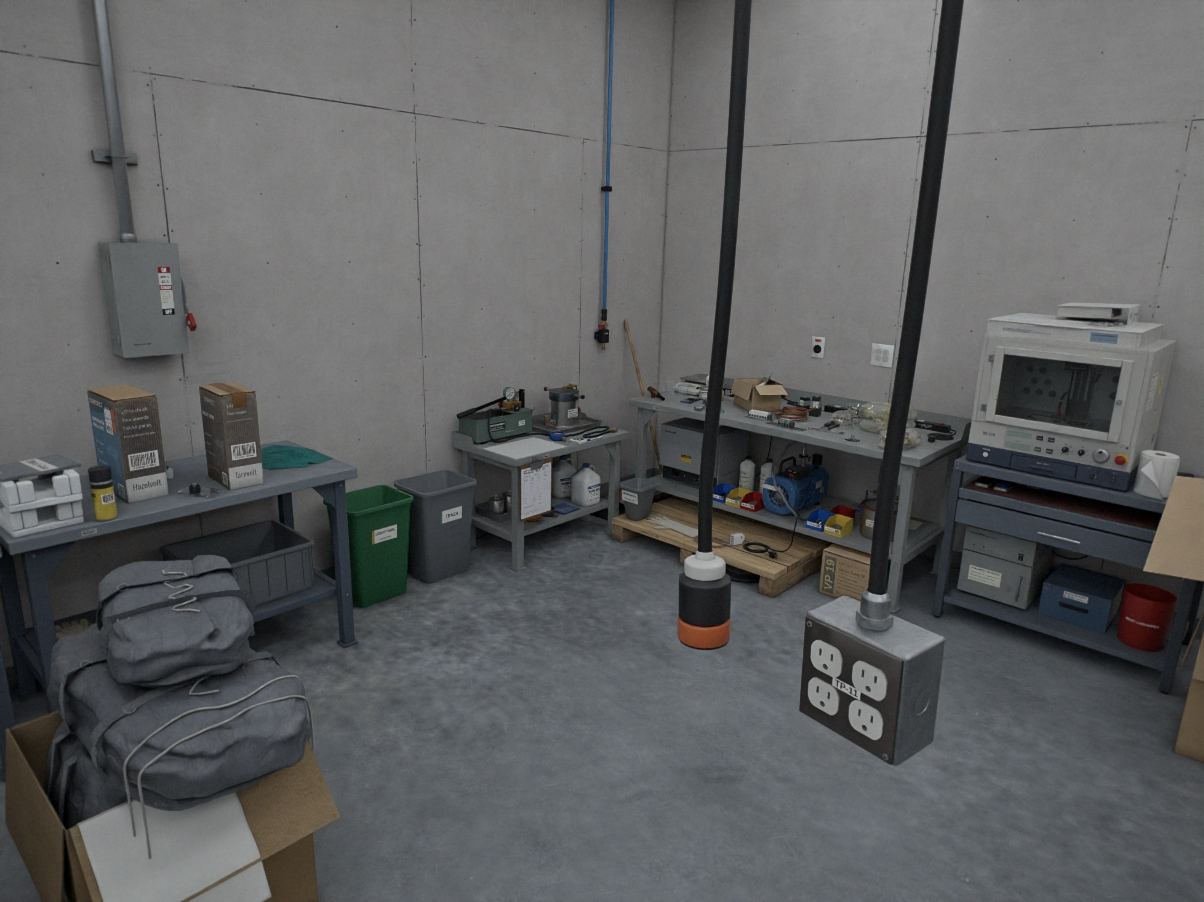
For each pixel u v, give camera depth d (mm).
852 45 4463
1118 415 3287
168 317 3184
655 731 2988
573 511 4735
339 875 2286
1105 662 3575
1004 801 2665
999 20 3948
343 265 3834
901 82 4317
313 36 3519
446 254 4259
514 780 2701
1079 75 3762
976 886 2310
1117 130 3698
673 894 2252
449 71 4059
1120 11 3614
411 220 4062
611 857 2379
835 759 2856
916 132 4309
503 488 4901
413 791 2634
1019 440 3580
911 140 4334
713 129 5165
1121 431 3305
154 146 3143
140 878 1680
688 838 2463
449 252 4271
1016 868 2380
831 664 716
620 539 4806
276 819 1881
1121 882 2339
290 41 3450
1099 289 3856
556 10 4492
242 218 3444
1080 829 2547
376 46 3744
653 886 2278
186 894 1708
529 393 4909
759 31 4830
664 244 5594
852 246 4663
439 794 2624
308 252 3692
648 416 4889
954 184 4223
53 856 1707
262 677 1878
